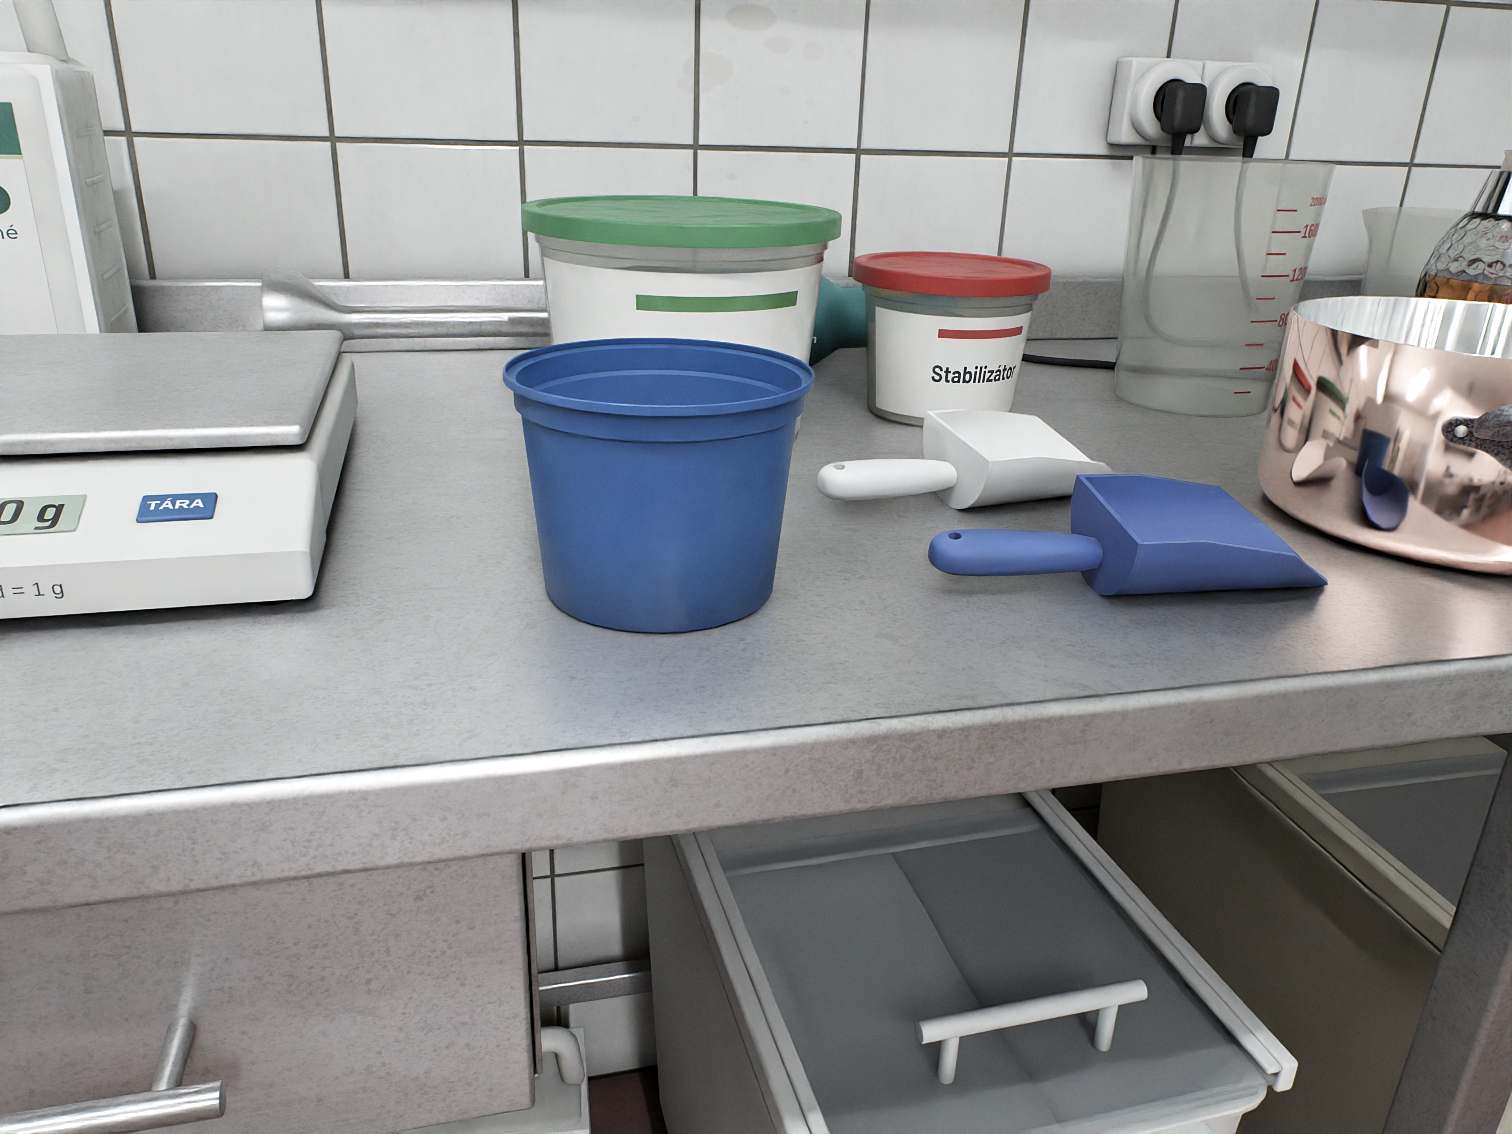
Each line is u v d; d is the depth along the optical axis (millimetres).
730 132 999
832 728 419
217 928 413
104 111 879
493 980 452
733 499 465
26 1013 407
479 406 824
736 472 460
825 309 938
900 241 1074
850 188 1043
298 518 495
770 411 458
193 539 477
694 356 550
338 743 396
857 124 1023
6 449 503
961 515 637
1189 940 1093
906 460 636
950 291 751
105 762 380
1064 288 1115
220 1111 391
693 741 407
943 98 1033
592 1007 1332
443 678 442
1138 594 541
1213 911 1049
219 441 524
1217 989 707
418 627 483
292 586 484
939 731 428
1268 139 1126
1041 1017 639
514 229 985
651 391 554
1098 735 448
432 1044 457
